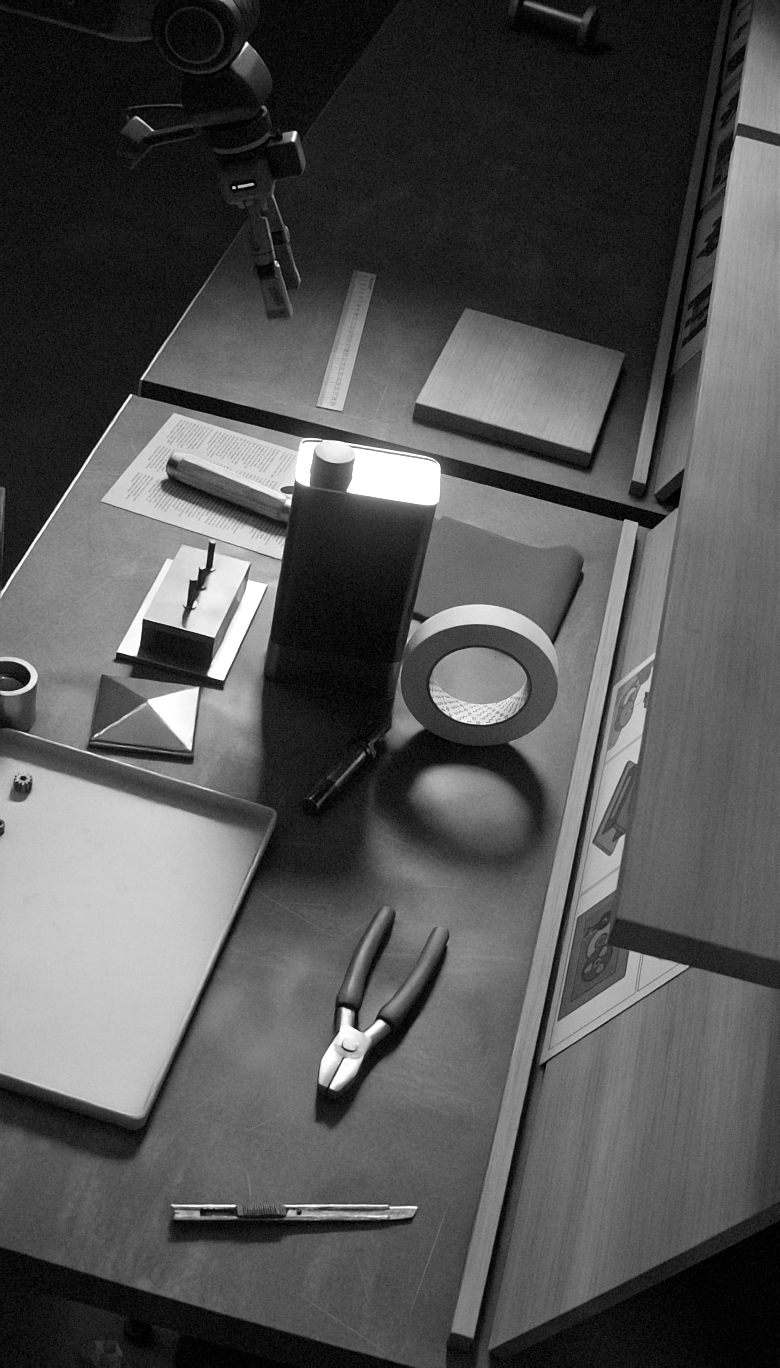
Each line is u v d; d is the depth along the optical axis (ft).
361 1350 3.439
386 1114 3.880
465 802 4.651
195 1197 3.643
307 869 4.387
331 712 4.827
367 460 4.611
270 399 5.933
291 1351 3.483
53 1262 3.473
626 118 8.301
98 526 5.271
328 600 4.696
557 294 6.820
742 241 4.357
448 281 6.754
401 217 7.102
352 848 4.464
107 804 4.425
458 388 6.060
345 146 7.536
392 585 4.656
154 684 4.753
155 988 4.023
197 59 3.796
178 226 12.810
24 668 4.565
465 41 8.728
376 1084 3.936
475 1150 3.845
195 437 5.692
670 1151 3.382
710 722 2.944
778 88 5.243
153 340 11.571
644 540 5.671
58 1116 3.735
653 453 6.070
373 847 4.478
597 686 5.005
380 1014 4.027
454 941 4.288
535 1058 4.061
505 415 5.979
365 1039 3.971
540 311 6.694
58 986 3.981
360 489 4.509
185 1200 3.634
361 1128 3.841
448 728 4.784
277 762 4.650
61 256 12.226
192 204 13.106
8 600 4.957
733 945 2.576
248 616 5.040
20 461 10.346
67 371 11.139
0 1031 3.861
